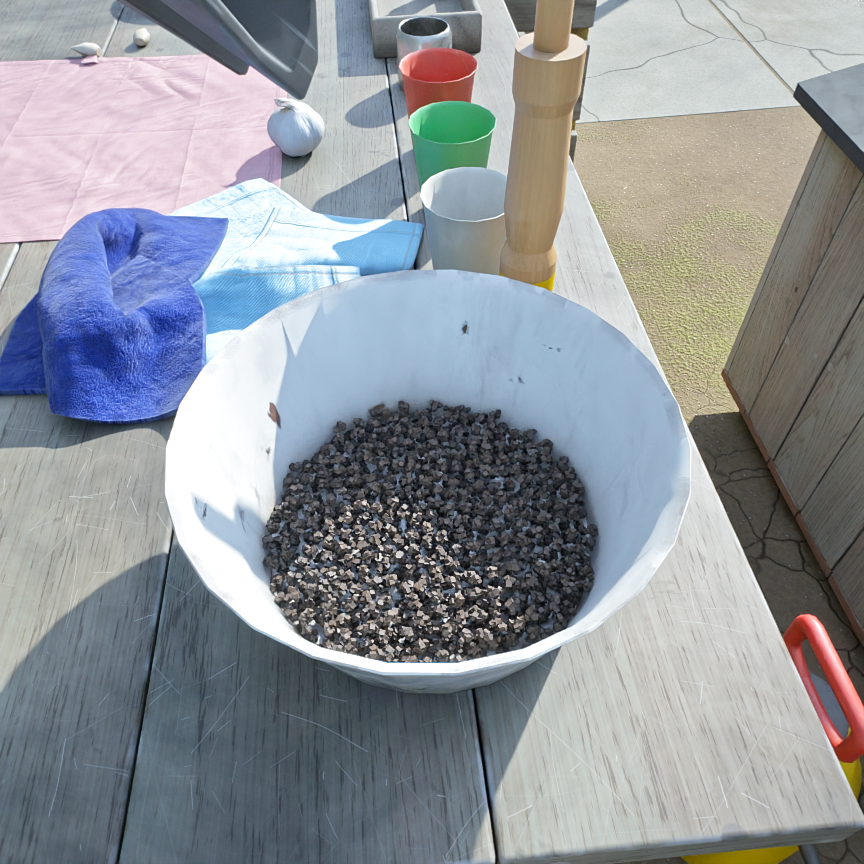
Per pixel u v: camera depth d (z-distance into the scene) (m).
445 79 0.666
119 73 0.804
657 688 0.353
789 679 0.355
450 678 0.294
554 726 0.342
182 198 0.642
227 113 0.743
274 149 0.695
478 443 0.434
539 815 0.318
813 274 1.127
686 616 0.377
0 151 0.697
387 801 0.323
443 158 0.555
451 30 0.809
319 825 0.317
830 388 1.108
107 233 0.552
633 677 0.357
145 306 0.485
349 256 0.555
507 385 0.439
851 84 1.044
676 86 2.380
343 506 0.406
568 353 0.405
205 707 0.351
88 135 0.715
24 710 0.353
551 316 0.403
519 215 0.430
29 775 0.334
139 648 0.371
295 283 0.525
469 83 0.624
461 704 0.350
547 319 0.406
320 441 0.443
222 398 0.374
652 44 2.591
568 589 0.363
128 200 0.641
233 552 0.350
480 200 0.533
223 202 0.631
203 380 0.364
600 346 0.387
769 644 0.367
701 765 0.331
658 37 2.627
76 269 0.488
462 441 0.442
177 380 0.479
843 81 1.053
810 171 1.117
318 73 0.802
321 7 0.922
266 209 0.621
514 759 0.333
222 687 0.357
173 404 0.468
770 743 0.336
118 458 0.453
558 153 0.402
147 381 0.482
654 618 0.377
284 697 0.353
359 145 0.700
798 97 1.080
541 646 0.270
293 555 0.395
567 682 0.356
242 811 0.322
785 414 1.235
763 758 0.332
